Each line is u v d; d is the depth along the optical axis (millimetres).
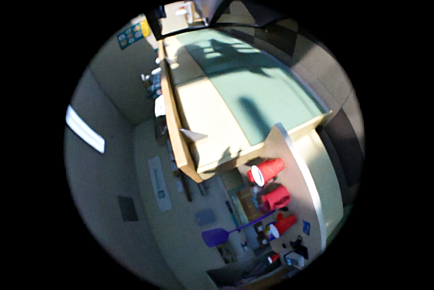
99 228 830
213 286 1455
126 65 1814
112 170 1946
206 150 516
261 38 889
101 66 1320
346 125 461
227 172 2328
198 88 684
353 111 338
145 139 3336
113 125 2399
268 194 443
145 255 1462
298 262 230
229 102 618
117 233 1197
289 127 536
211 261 1905
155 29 380
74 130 870
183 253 2014
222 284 2246
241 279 356
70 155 739
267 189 642
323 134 764
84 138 1172
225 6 290
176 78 759
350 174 463
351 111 362
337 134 590
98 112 1759
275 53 874
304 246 295
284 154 391
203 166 489
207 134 547
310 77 654
